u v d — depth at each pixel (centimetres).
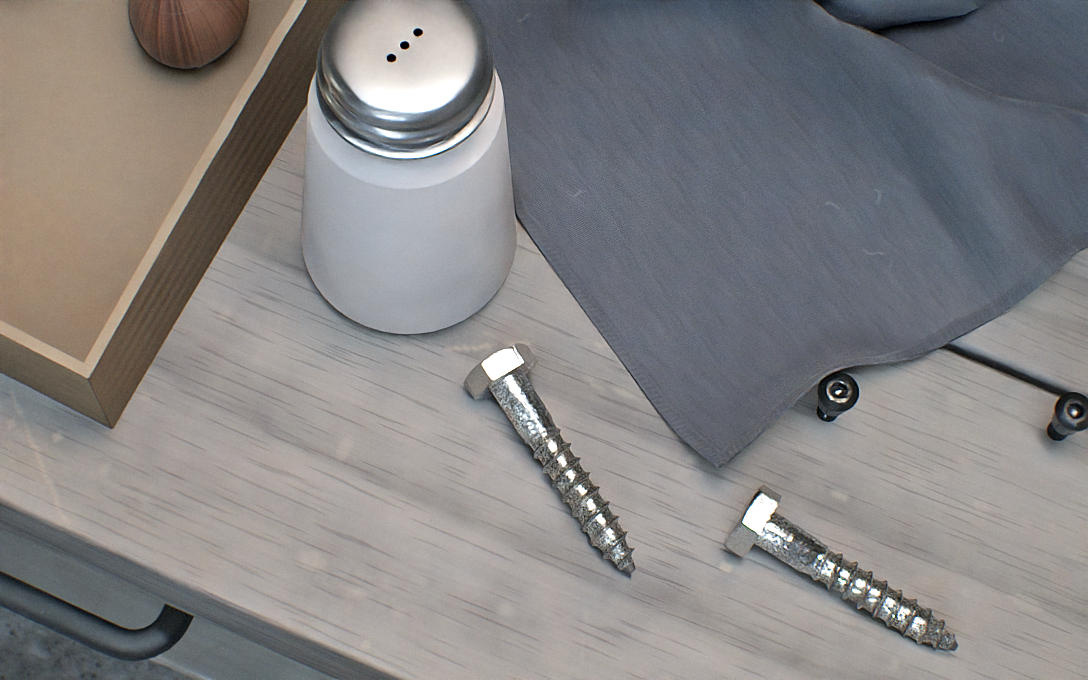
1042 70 57.3
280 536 50.9
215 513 51.0
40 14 55.5
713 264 54.3
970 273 54.7
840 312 54.0
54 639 131.0
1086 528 52.3
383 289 50.2
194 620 108.9
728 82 56.4
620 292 53.8
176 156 54.2
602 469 52.1
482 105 45.2
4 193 53.4
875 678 50.5
